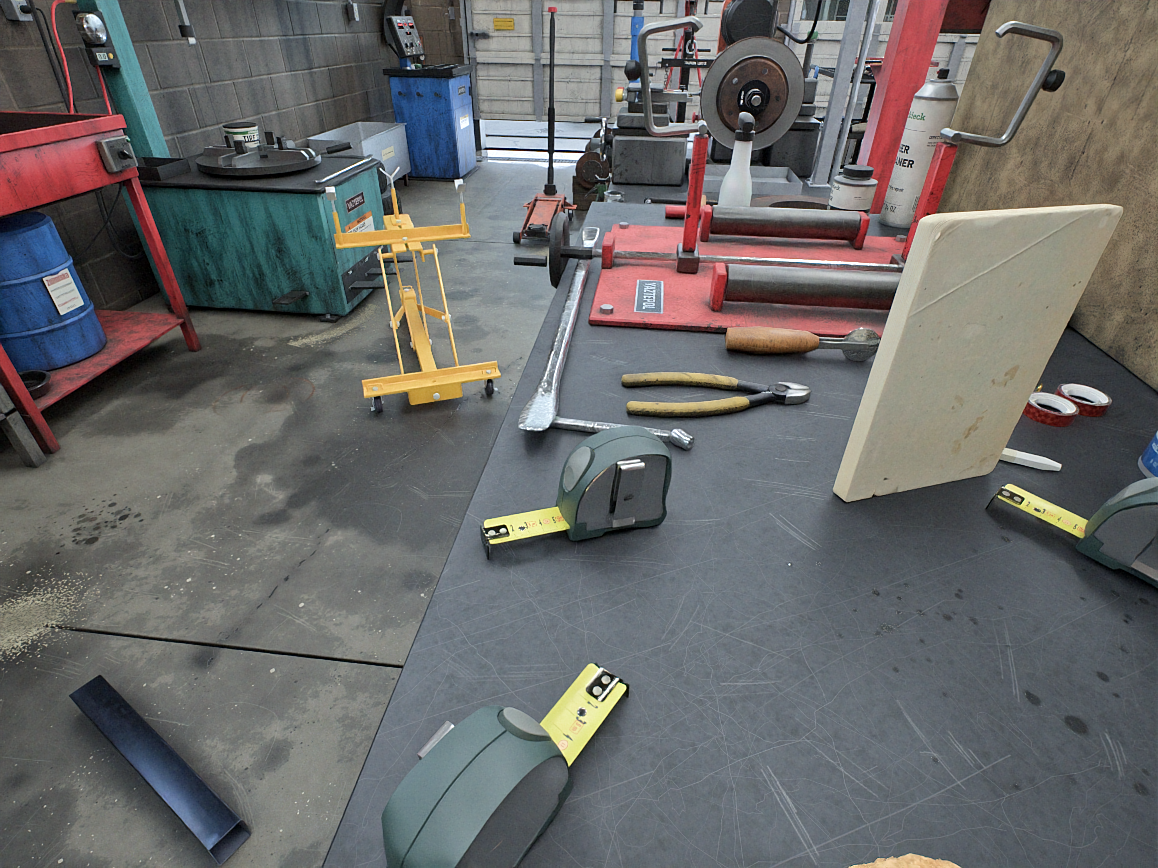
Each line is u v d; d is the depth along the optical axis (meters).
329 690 1.300
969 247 0.357
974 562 0.410
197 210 2.649
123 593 1.508
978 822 0.276
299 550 1.638
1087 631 0.365
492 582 0.390
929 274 0.360
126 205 2.894
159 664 1.346
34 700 1.271
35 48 2.421
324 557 1.618
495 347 2.662
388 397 2.301
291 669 1.340
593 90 6.140
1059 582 0.396
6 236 1.899
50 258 2.026
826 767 0.296
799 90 1.738
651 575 0.396
